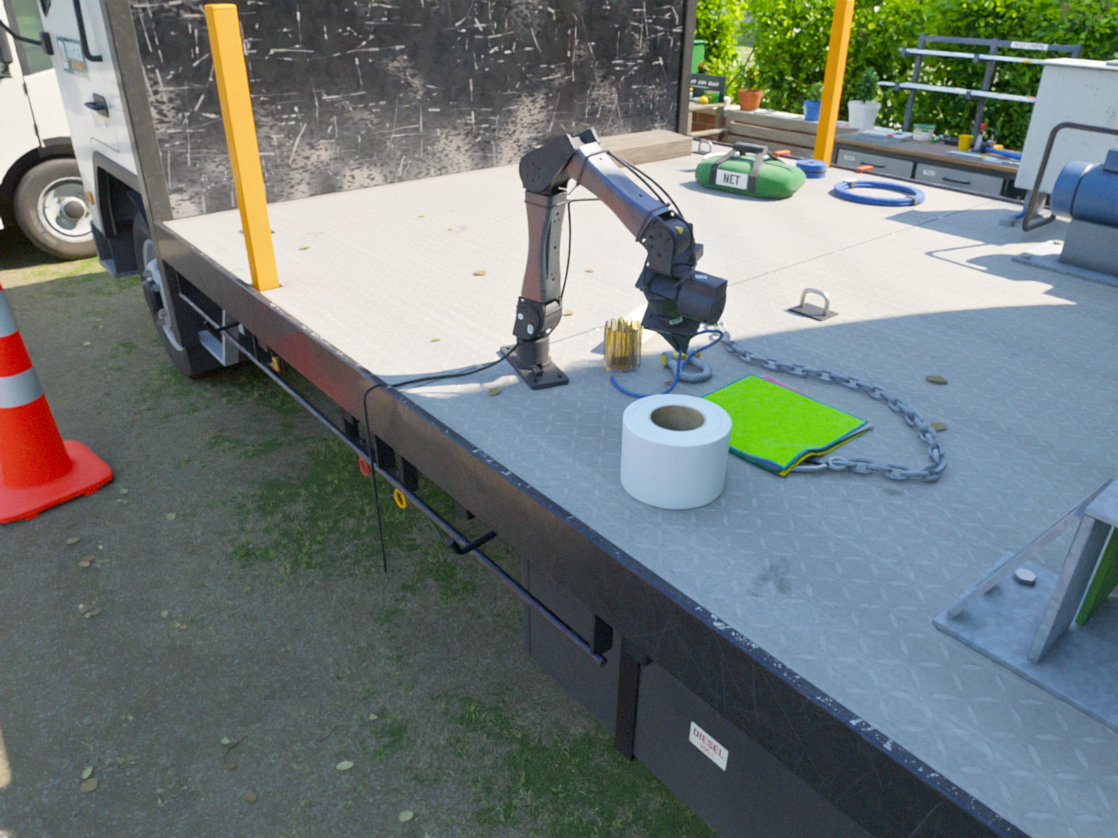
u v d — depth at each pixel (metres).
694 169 3.160
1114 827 0.691
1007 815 0.704
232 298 1.991
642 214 1.233
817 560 1.025
